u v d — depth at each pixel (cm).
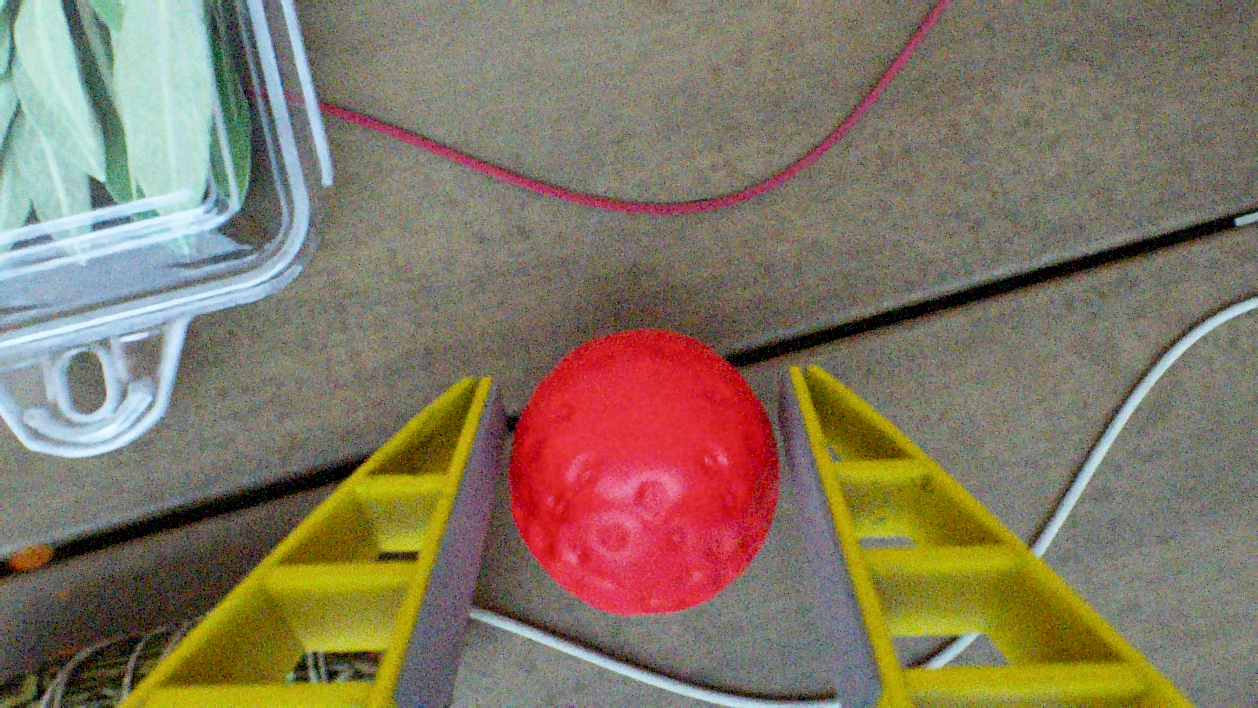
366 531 9.8
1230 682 14.7
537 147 15.2
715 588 10.9
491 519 14.1
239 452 13.9
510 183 15.0
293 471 14.0
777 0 16.0
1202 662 14.7
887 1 16.2
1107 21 16.5
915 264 15.4
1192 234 18.4
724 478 9.4
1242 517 15.2
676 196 15.2
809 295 15.1
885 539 14.6
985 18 16.3
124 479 13.7
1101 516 15.0
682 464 9.1
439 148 14.8
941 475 9.1
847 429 10.8
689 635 14.1
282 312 14.3
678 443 9.1
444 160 15.0
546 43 15.5
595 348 10.3
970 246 15.6
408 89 15.1
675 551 9.5
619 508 9.2
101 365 14.0
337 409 14.2
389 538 10.0
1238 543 15.1
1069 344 15.4
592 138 15.3
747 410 10.1
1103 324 15.5
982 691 6.7
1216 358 15.6
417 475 9.5
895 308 15.5
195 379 14.0
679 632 14.0
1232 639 14.8
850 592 7.7
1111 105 16.2
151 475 13.7
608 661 13.7
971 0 16.4
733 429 9.6
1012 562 8.0
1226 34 16.7
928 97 16.0
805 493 9.8
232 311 14.3
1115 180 16.0
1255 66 16.6
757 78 15.7
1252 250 16.0
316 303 14.4
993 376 15.2
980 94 16.1
